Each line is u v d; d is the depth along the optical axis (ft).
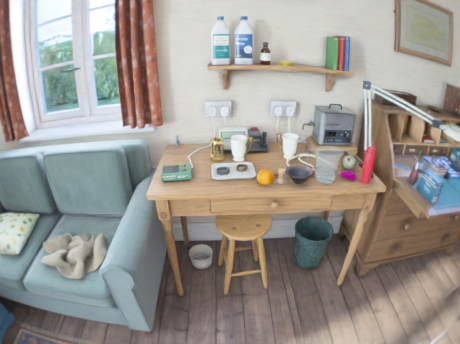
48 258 3.643
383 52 4.611
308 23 4.404
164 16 4.287
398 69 4.767
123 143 4.915
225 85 4.891
